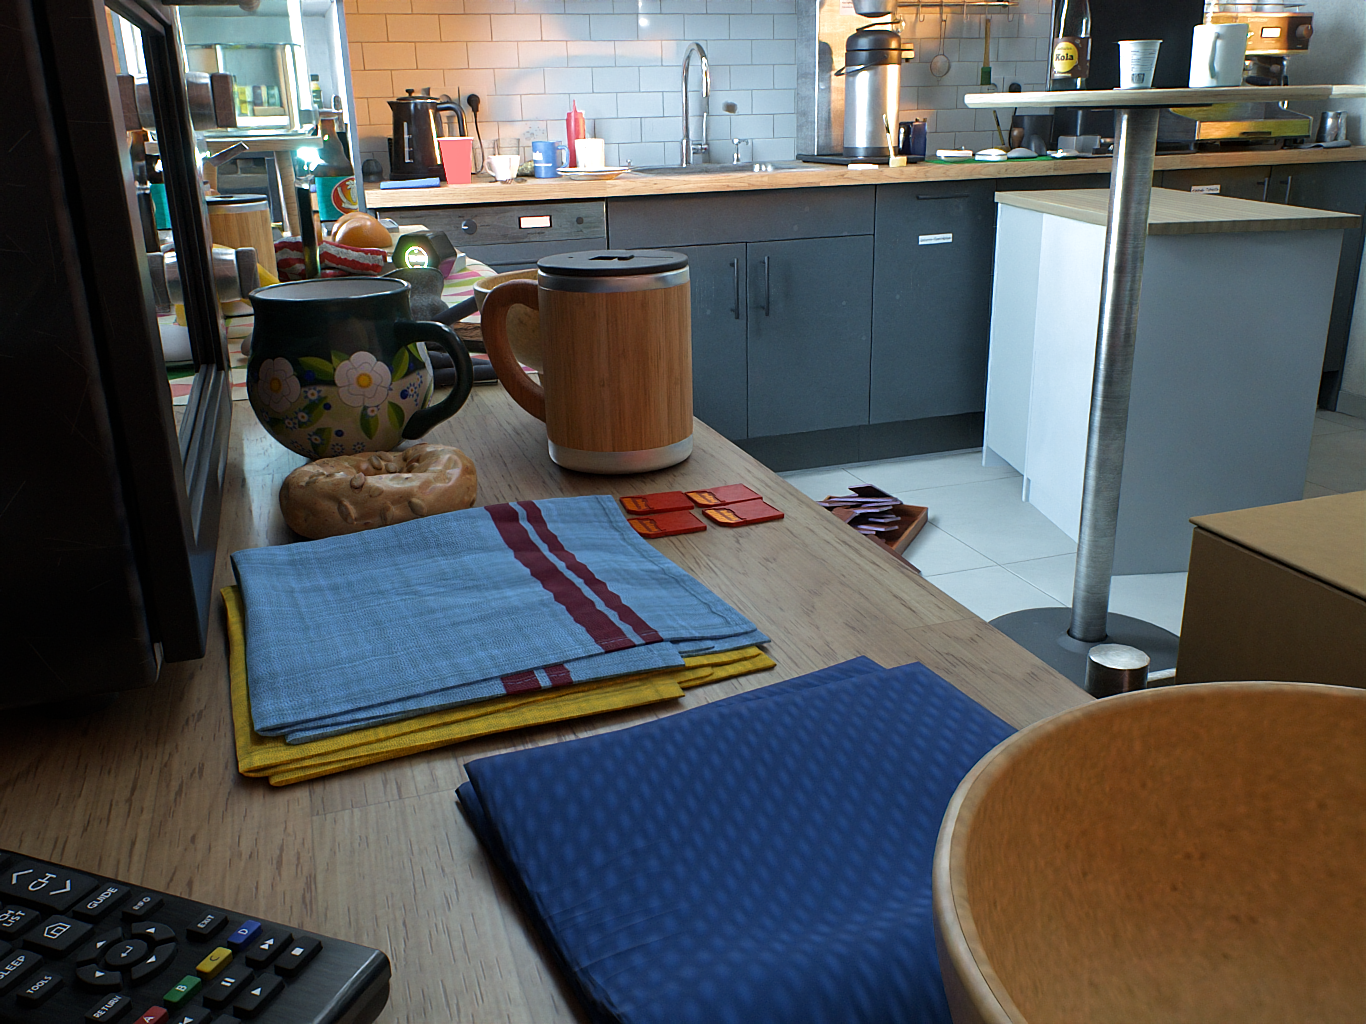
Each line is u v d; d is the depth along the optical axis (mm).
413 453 569
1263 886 204
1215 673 466
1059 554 2955
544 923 271
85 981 236
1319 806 206
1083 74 2005
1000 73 4014
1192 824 207
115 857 309
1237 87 1780
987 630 428
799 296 3400
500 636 410
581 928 267
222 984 234
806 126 3707
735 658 405
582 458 611
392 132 3219
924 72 3924
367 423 618
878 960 236
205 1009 227
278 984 234
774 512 549
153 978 239
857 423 3589
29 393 327
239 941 246
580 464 612
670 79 3661
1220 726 207
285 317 603
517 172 3346
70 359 328
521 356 695
